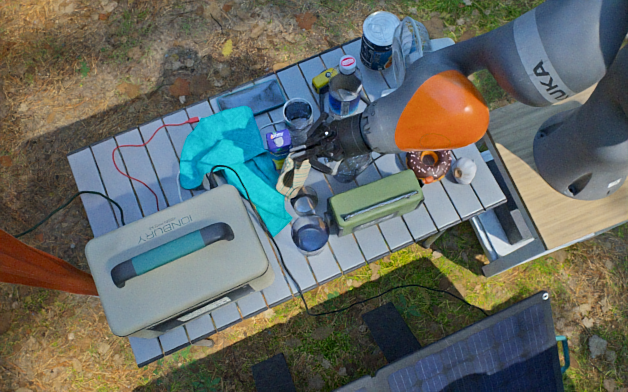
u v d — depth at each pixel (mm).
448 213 1192
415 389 1427
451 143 861
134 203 1205
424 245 1770
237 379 1683
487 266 1695
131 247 973
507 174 1345
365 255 1167
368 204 1088
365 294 1753
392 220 1189
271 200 1189
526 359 1498
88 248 974
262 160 1218
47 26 2055
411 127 860
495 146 1351
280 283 1151
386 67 1288
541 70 713
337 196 1093
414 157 1188
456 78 838
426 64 885
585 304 1737
